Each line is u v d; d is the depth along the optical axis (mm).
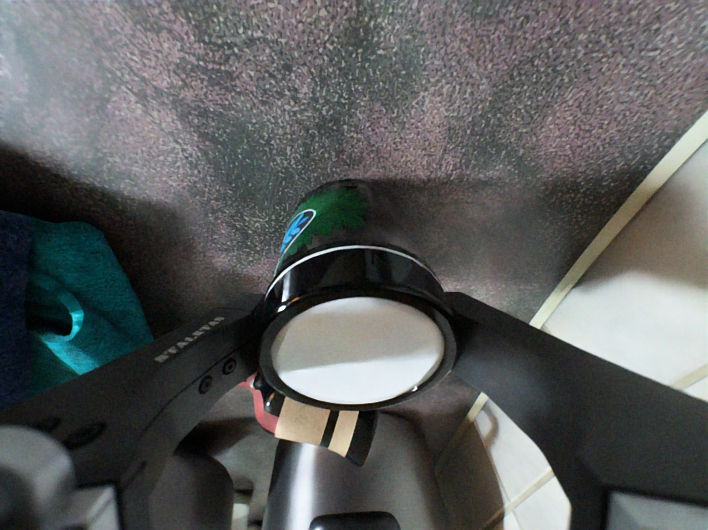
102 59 129
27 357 174
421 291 87
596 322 194
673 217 162
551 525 232
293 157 151
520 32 127
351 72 131
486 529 311
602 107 146
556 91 140
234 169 154
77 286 167
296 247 114
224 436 334
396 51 128
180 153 149
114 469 53
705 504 50
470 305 111
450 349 102
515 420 90
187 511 268
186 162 152
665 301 163
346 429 195
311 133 145
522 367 85
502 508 284
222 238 179
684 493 50
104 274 170
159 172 155
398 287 85
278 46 125
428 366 110
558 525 226
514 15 124
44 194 162
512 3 122
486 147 153
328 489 261
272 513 281
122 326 199
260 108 138
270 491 305
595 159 160
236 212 169
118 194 162
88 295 173
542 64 134
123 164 152
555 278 209
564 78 138
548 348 84
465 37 127
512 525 272
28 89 135
